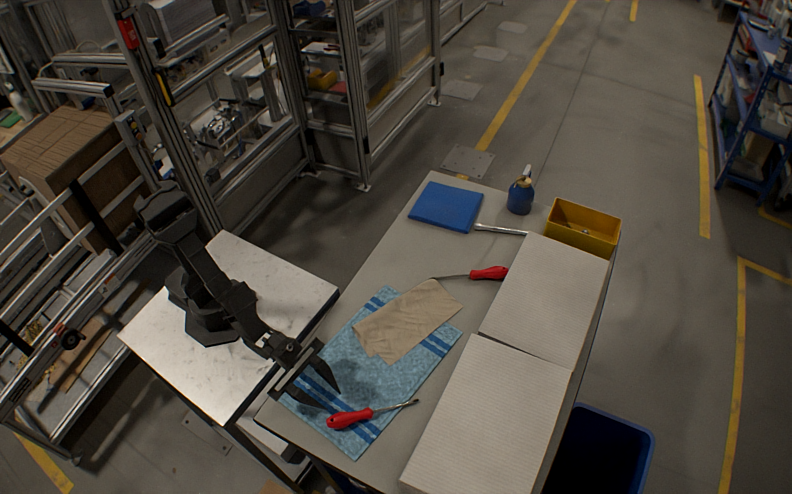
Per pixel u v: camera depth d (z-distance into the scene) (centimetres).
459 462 76.2
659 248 219.2
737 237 217.9
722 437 153.8
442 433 79.9
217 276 85.9
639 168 260.2
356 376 97.2
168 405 192.9
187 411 190.3
